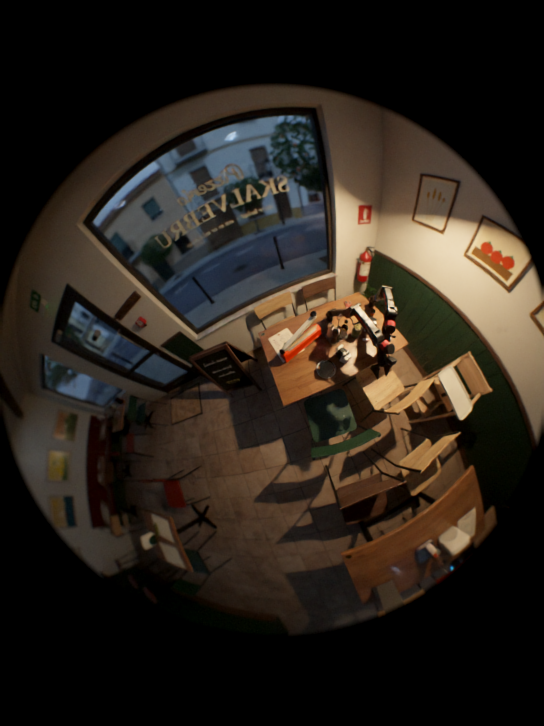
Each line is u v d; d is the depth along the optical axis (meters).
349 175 0.446
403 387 0.923
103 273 0.503
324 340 1.053
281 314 1.724
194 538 0.913
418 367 1.244
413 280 0.877
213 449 1.600
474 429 0.449
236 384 1.653
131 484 1.538
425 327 0.972
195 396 2.091
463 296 0.440
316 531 0.811
